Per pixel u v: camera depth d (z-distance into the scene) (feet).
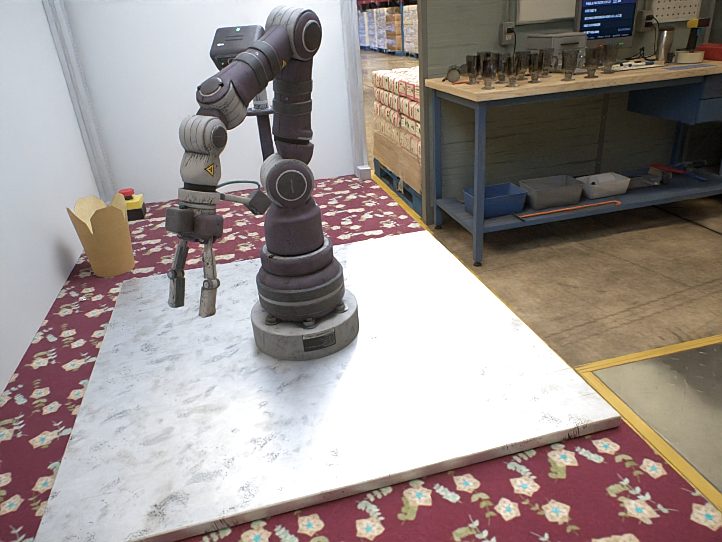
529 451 2.061
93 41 4.700
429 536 1.762
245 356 2.680
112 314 3.181
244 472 1.991
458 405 2.238
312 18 2.150
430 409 2.228
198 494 1.913
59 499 1.939
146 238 4.469
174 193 5.397
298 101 2.288
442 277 3.302
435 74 10.147
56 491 1.974
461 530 1.773
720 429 5.558
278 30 2.113
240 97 2.020
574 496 1.861
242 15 4.904
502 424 2.119
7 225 3.032
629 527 1.738
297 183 2.397
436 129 10.252
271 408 2.307
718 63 9.051
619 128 11.548
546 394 2.260
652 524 1.742
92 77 4.809
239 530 1.836
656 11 10.611
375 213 4.612
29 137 3.595
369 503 1.897
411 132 11.732
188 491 1.929
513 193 10.100
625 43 10.112
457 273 3.337
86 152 4.918
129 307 3.246
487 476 1.967
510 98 8.335
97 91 4.864
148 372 2.616
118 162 5.150
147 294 3.388
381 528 1.802
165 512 1.853
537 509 1.825
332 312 2.714
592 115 11.270
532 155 11.323
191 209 1.949
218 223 1.995
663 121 11.734
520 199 9.677
